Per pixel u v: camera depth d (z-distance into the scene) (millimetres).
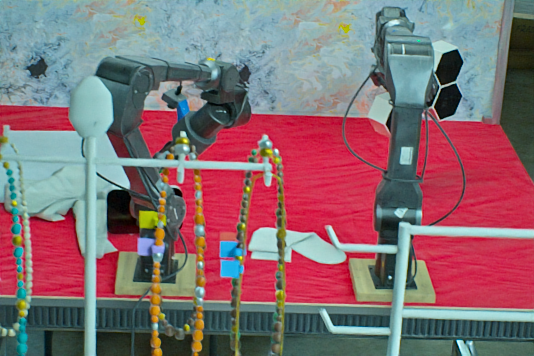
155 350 1638
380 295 2511
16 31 3325
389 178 2482
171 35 3345
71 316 2458
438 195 2999
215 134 2586
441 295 2554
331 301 2509
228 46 3361
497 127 3425
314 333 2486
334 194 2974
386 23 2680
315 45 3369
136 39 3345
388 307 2505
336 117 3432
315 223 2827
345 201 2942
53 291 2489
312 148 3224
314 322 2479
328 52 3377
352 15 3345
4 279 2523
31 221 2765
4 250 2635
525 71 6599
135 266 2550
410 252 2503
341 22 3350
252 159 1554
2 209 2812
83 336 3995
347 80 3406
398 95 2419
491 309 2518
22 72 3364
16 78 3369
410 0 3337
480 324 2494
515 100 6187
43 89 3382
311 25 3350
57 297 2473
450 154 3234
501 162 3203
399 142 2450
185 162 1537
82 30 3331
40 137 3199
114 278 2550
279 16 3338
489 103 3443
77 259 2615
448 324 2495
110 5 3311
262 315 2473
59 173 2903
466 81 3419
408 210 2505
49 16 3315
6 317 2453
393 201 2498
